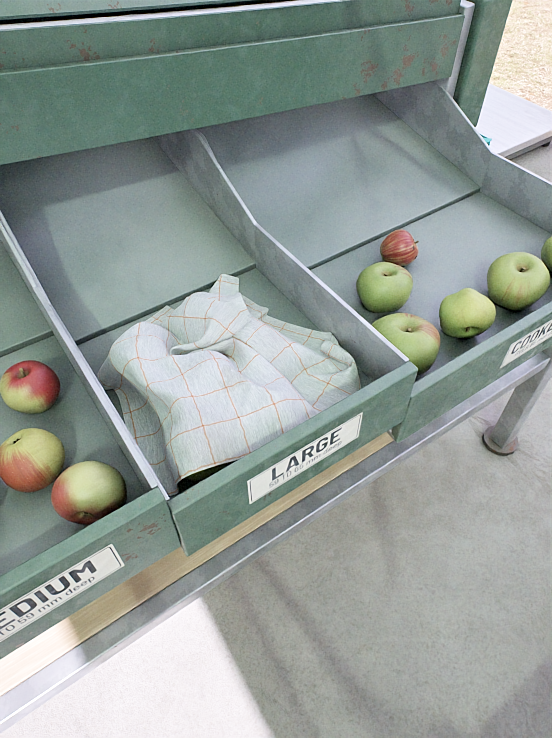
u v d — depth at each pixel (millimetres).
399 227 1002
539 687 984
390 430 733
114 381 675
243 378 619
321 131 1121
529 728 945
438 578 1104
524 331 735
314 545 1148
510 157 2084
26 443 536
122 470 582
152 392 614
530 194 990
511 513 1194
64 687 713
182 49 725
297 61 820
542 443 1308
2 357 687
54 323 615
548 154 2163
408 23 895
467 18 961
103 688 984
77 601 502
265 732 941
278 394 606
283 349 675
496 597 1081
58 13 827
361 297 835
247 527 827
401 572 1112
